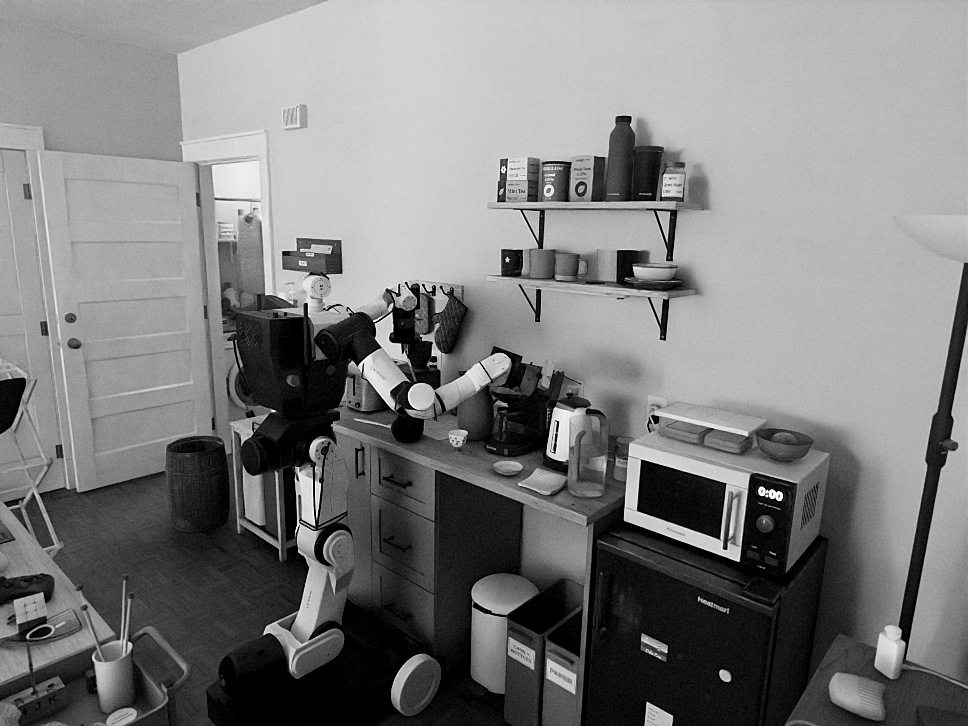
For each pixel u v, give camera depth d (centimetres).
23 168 360.0
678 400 212.1
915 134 159.3
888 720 110.7
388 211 295.2
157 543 337.2
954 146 154.5
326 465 202.7
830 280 176.7
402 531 239.5
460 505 234.1
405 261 292.3
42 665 137.1
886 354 170.3
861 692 110.0
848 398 177.9
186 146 415.0
